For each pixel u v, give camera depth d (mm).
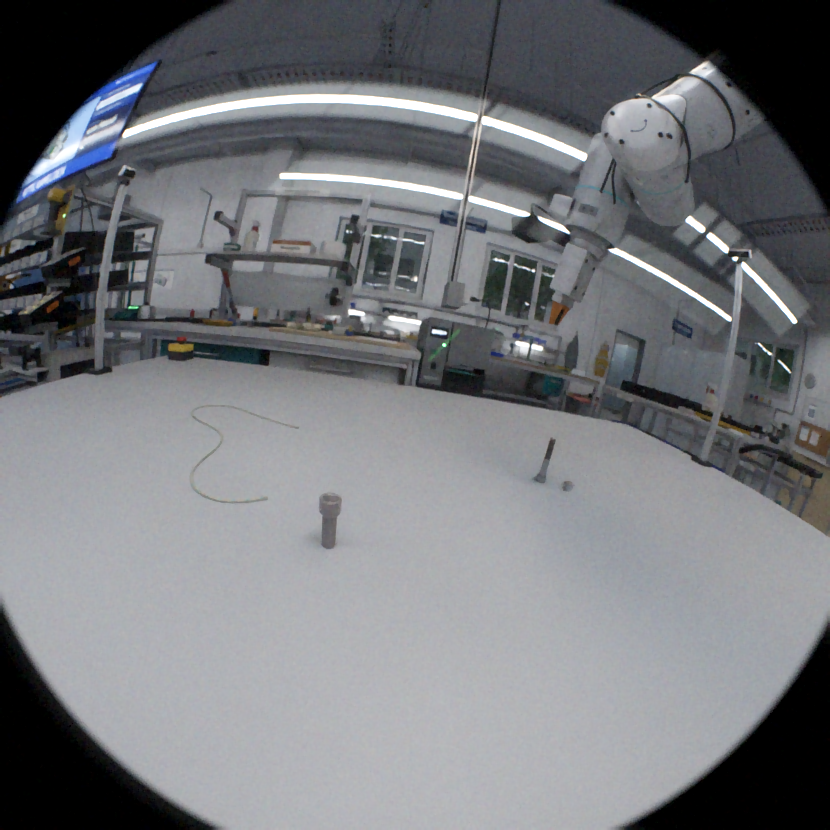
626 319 5880
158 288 4894
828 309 2282
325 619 168
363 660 144
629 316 5866
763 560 241
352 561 228
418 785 75
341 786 69
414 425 625
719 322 5580
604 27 969
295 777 68
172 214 4478
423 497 352
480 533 297
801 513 1190
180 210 4485
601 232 370
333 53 1987
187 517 220
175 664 100
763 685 77
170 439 345
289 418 529
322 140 4209
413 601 199
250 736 81
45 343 715
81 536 143
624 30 893
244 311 4876
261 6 972
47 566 100
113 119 540
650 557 271
